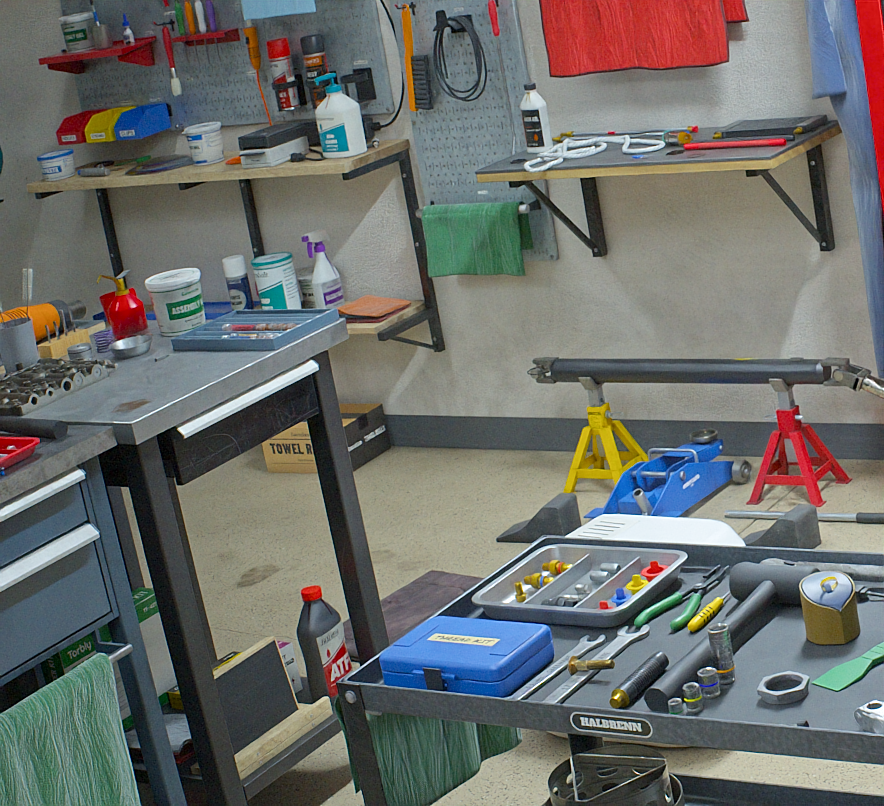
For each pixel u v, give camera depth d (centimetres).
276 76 579.7
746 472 538.2
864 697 216.4
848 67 462.6
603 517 414.5
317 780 403.0
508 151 562.1
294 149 573.2
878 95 459.7
